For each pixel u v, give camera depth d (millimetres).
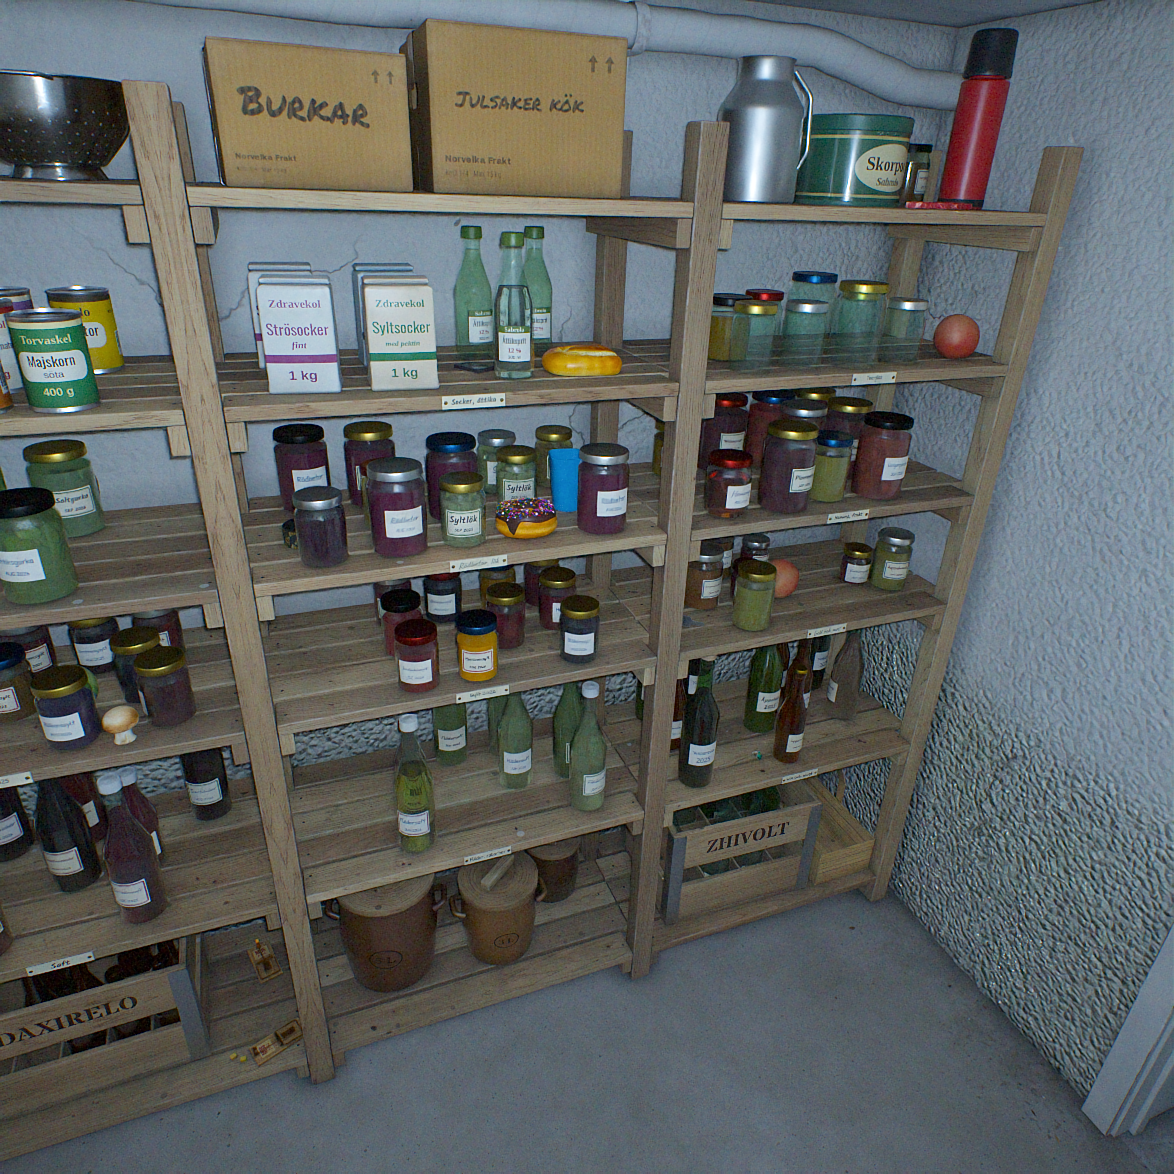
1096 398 1416
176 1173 1467
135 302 1273
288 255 1321
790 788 1986
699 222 1152
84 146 962
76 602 1077
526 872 1758
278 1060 1566
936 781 1912
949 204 1355
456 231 1399
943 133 1640
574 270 1503
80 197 885
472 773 1714
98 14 1115
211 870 1452
